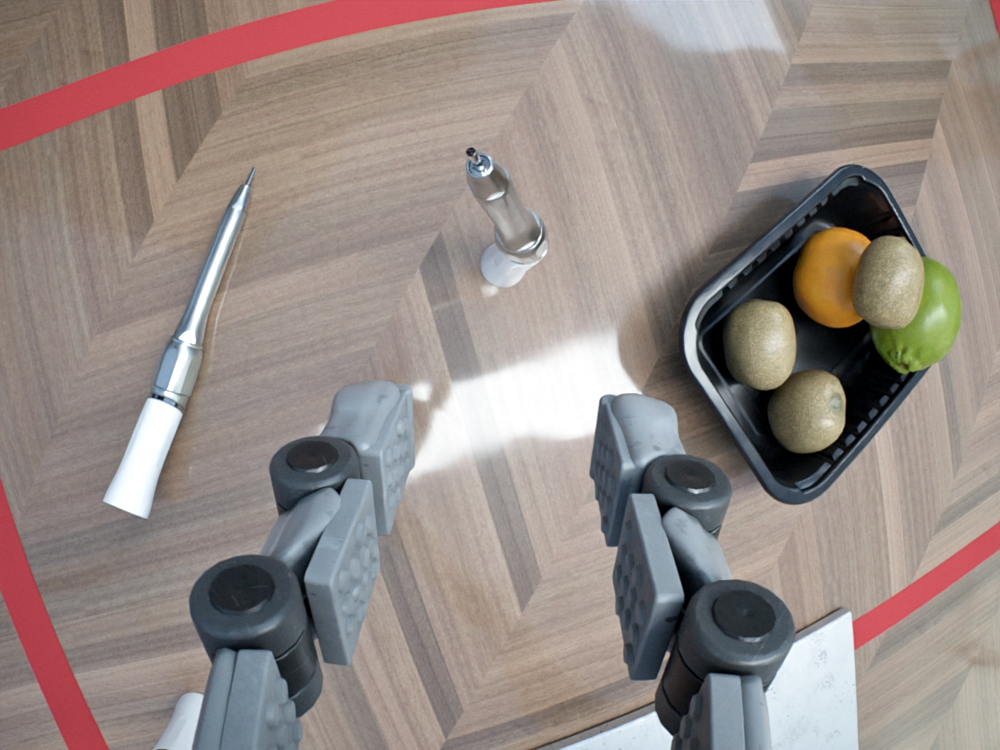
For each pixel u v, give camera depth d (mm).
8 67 264
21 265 269
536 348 320
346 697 304
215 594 59
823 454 317
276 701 54
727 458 341
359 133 302
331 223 301
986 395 385
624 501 90
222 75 288
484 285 315
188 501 289
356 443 88
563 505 324
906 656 375
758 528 346
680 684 62
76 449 277
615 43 327
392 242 306
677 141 334
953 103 380
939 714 386
